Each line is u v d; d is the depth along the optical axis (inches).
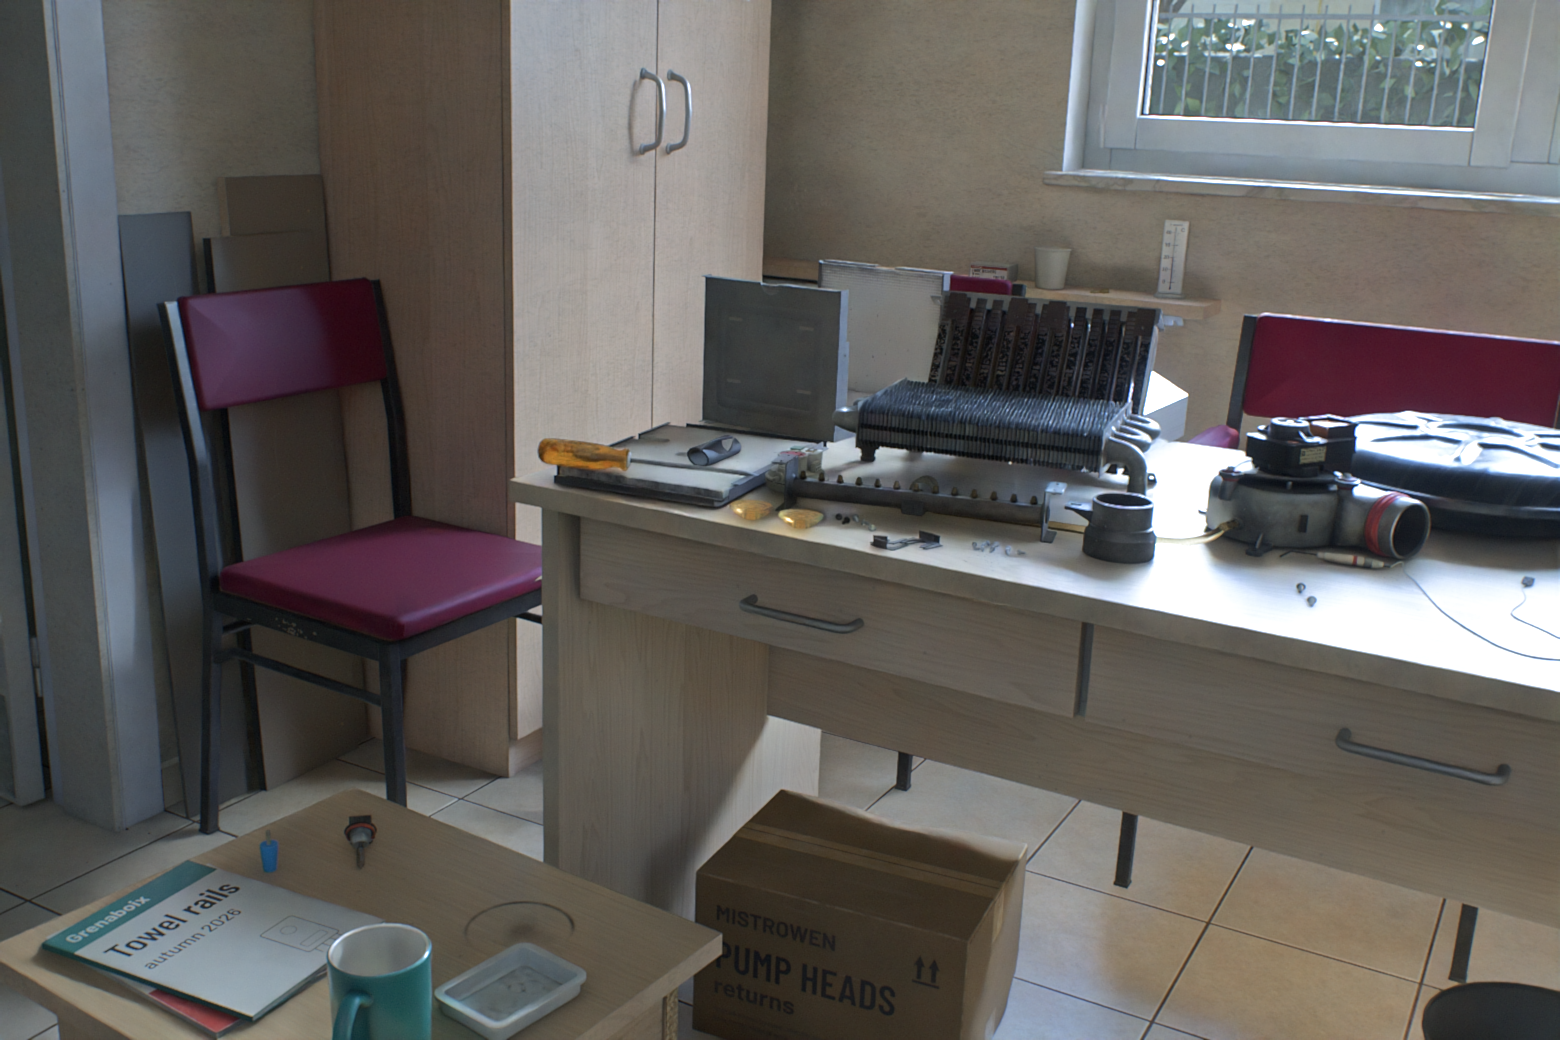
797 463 64.34
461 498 101.67
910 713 82.49
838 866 76.26
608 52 100.37
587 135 99.84
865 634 61.52
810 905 72.98
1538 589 56.84
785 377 77.25
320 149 101.19
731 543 61.50
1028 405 66.76
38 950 53.04
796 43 127.47
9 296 90.03
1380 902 92.99
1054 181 117.73
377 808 64.33
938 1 120.64
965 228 123.60
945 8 120.48
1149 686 55.69
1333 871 96.59
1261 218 112.07
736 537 61.31
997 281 112.23
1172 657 55.00
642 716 76.13
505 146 93.68
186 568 95.40
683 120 109.33
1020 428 63.97
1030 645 57.82
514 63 92.41
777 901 73.70
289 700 102.59
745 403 78.93
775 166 130.92
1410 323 108.59
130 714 94.94
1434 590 56.23
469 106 94.34
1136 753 76.17
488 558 93.38
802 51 127.36
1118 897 92.46
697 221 113.10
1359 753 50.89
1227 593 54.95
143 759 96.38
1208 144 116.42
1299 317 97.88
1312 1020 80.57
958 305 73.47
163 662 97.11
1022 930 88.27
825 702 85.20
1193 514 65.54
